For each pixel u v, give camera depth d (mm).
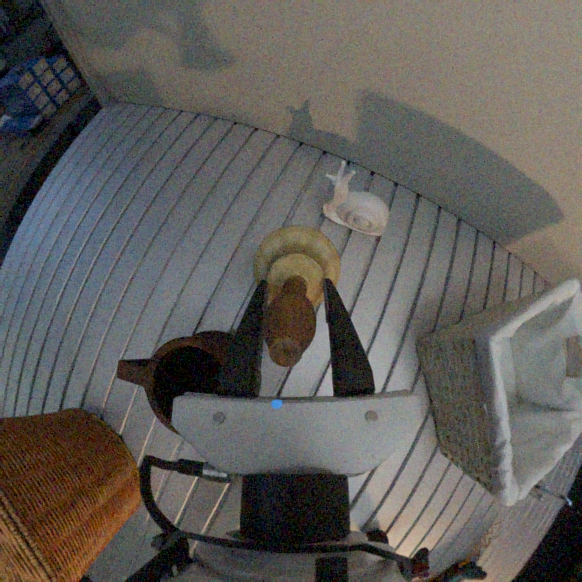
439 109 295
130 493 304
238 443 103
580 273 360
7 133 658
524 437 272
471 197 418
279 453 99
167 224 462
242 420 111
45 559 72
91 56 367
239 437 105
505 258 475
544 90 158
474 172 363
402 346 428
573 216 278
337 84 339
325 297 179
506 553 289
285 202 478
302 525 71
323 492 82
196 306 431
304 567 54
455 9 141
